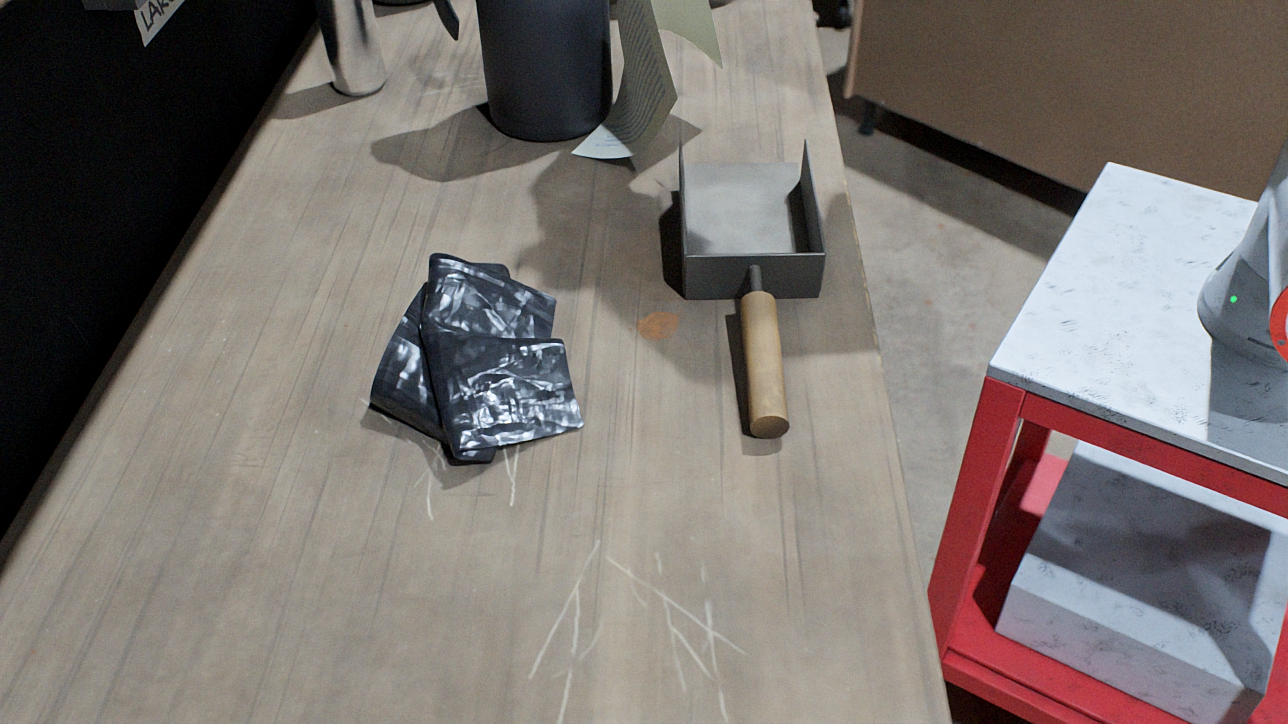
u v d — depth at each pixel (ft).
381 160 3.434
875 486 2.366
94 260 2.903
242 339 2.788
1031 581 4.050
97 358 2.923
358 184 3.331
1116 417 3.080
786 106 3.634
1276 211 2.885
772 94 3.699
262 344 2.771
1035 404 3.224
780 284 2.819
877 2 7.743
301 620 2.137
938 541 5.512
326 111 3.682
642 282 2.929
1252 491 2.977
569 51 3.280
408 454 2.469
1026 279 7.114
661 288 2.907
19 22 2.557
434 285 2.675
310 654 2.078
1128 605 3.959
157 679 2.043
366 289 2.934
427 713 1.979
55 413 2.727
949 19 7.368
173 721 1.976
